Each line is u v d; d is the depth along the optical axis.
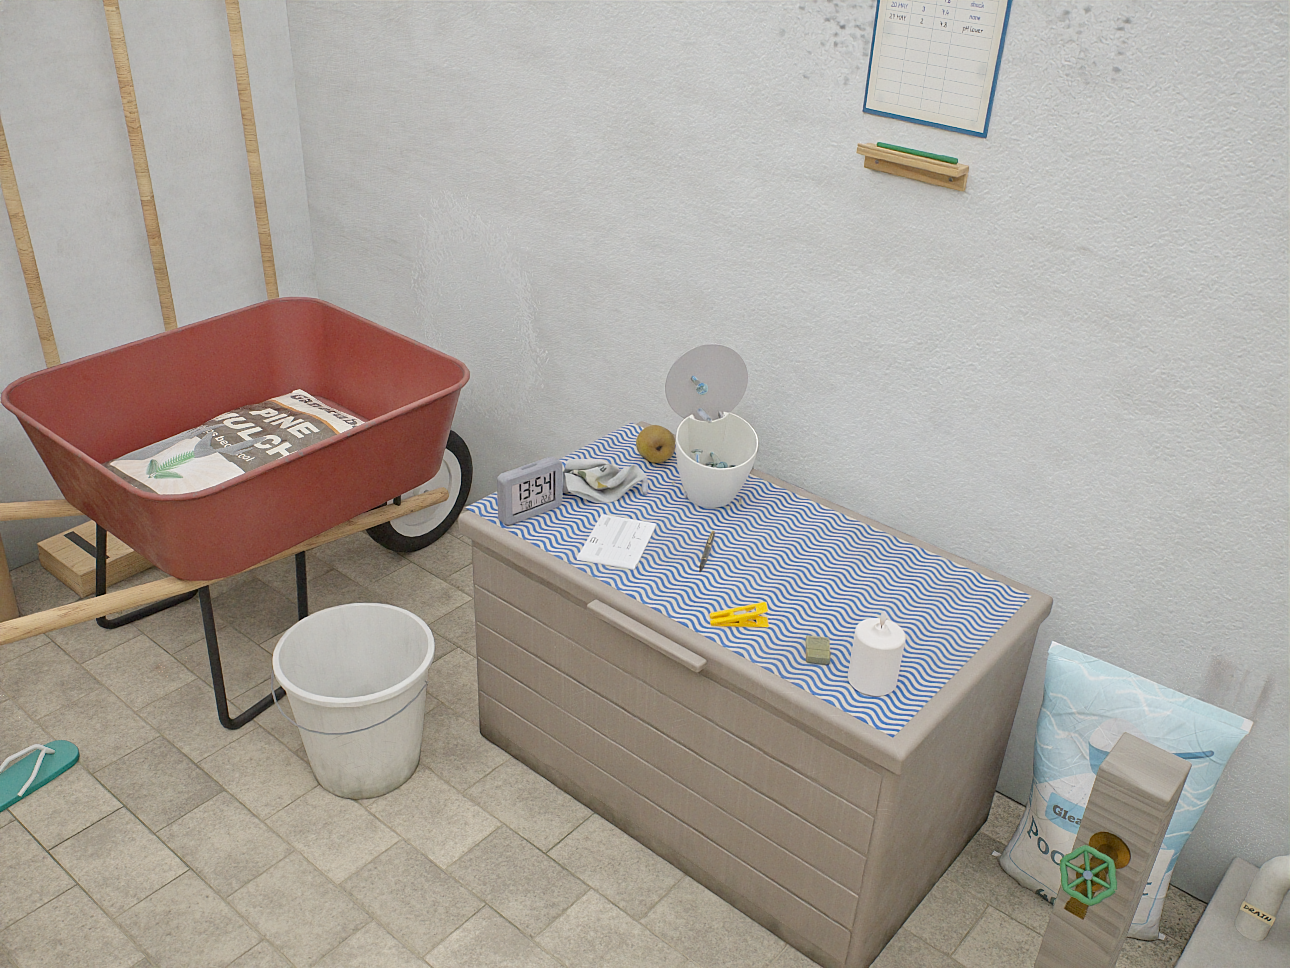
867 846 1.816
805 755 1.829
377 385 2.758
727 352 2.177
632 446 2.429
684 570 2.056
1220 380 1.795
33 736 2.410
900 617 1.964
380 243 3.030
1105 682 1.927
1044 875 2.104
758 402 2.408
